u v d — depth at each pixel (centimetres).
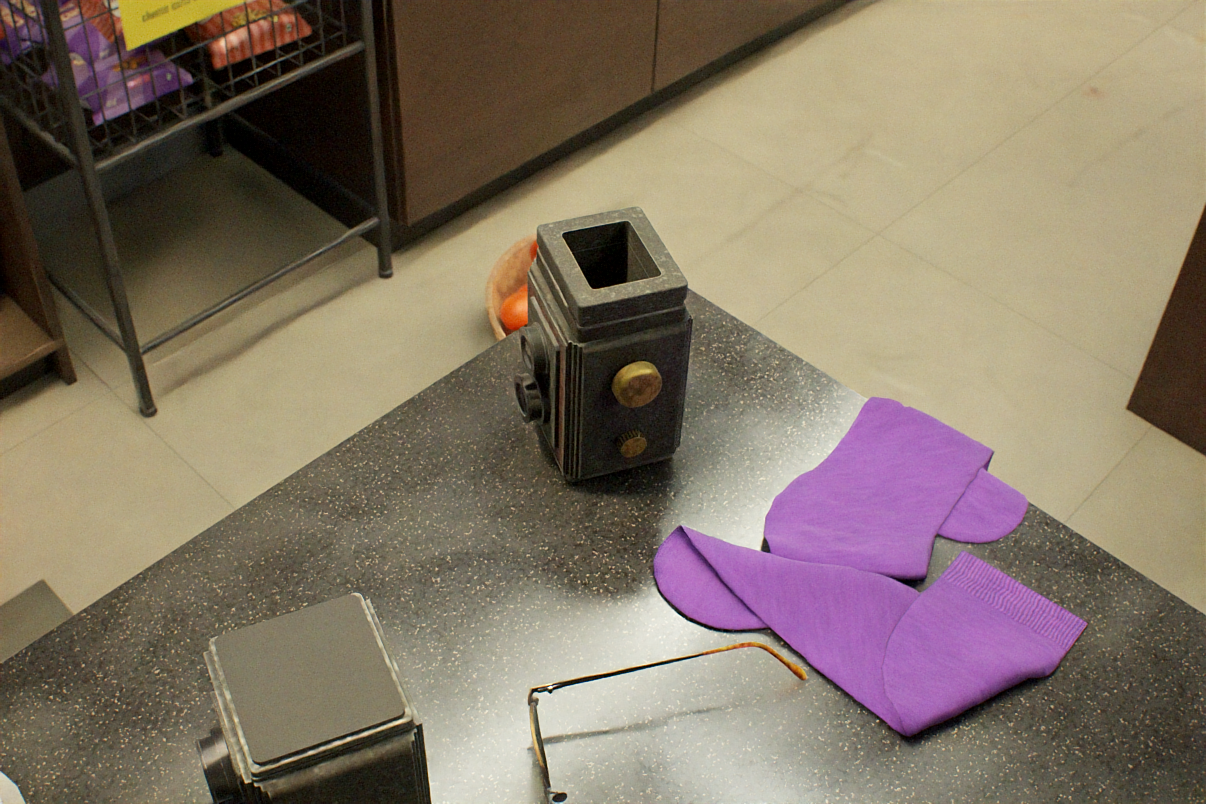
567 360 73.2
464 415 84.1
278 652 54.8
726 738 68.2
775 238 244.6
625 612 73.7
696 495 79.9
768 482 80.7
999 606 74.1
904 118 274.6
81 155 175.2
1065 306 233.5
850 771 66.9
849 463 81.7
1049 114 278.1
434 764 66.7
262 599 73.6
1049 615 73.7
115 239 240.2
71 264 234.9
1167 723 69.0
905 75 286.8
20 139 227.3
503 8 218.0
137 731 67.3
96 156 238.4
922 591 75.1
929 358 222.9
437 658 71.2
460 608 73.6
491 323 207.7
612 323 72.0
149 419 208.4
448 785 65.9
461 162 230.1
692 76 278.2
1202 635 73.1
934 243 245.0
